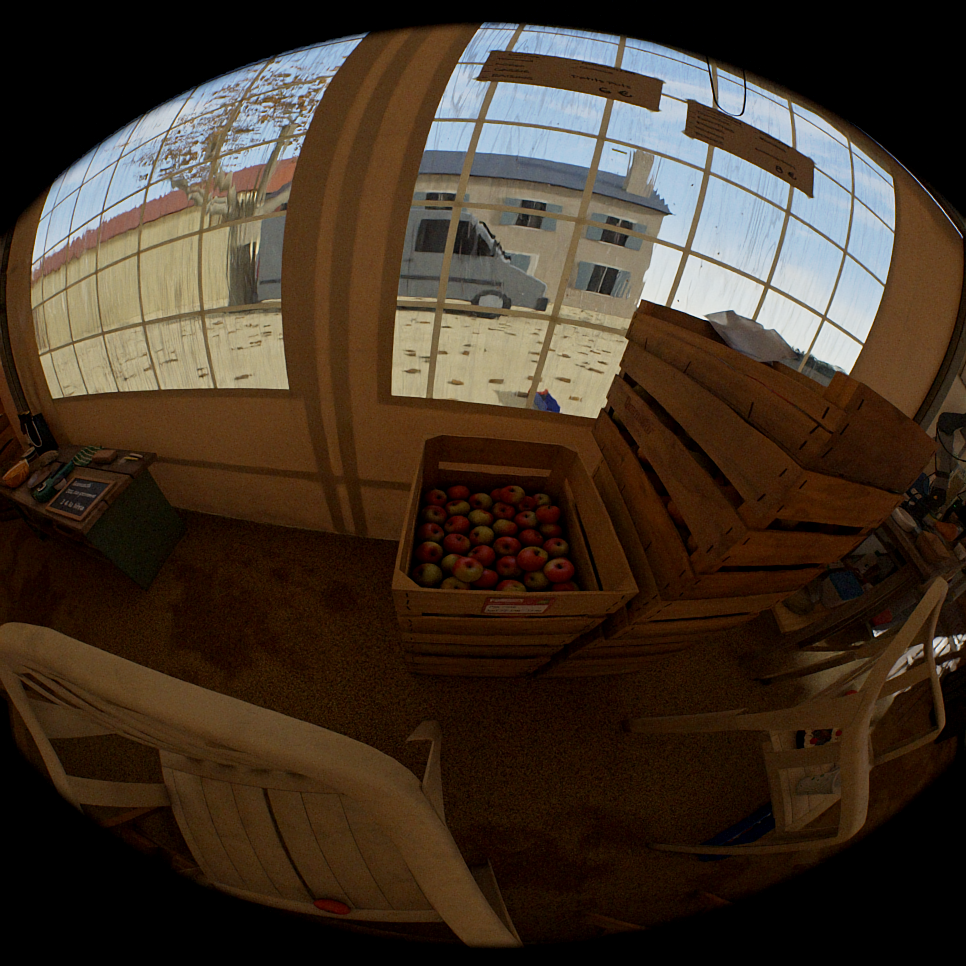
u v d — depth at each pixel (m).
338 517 1.111
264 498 1.054
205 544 1.004
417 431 0.843
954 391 0.499
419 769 0.551
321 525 1.153
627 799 0.477
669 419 0.535
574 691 0.799
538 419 0.809
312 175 0.332
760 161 0.214
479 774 0.558
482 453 0.707
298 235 0.449
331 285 0.549
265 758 0.113
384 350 0.673
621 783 0.530
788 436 0.237
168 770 0.169
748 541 0.295
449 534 0.630
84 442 0.819
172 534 0.937
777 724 0.308
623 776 0.551
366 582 1.030
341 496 1.033
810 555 0.331
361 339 0.653
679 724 0.522
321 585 0.986
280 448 0.888
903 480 0.231
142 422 0.784
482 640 0.546
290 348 0.655
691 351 0.386
